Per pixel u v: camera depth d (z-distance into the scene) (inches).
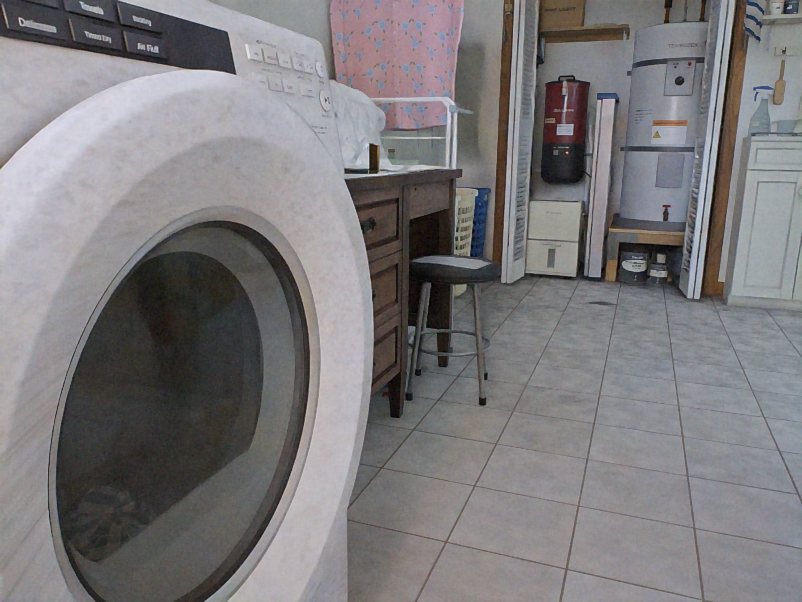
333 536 33.94
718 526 56.87
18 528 16.29
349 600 47.00
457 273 78.81
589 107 178.60
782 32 133.56
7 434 15.24
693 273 141.01
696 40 147.42
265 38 29.01
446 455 69.44
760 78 136.60
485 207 155.78
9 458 15.47
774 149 127.51
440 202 87.42
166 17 22.80
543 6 170.25
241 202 25.43
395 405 78.35
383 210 67.07
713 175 135.58
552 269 164.82
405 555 52.28
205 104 21.05
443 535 55.05
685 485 63.78
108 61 20.20
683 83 148.93
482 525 56.57
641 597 47.70
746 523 57.38
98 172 17.16
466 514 58.25
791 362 101.65
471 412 80.82
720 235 145.05
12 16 17.05
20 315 15.32
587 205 184.23
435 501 60.33
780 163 127.55
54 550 18.50
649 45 153.09
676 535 55.45
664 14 169.42
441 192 87.44
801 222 128.35
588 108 178.69
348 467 34.91
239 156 23.54
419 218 93.98
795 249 129.70
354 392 35.33
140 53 21.28
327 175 29.56
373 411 80.76
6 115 16.84
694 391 88.83
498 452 70.24
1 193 15.20
